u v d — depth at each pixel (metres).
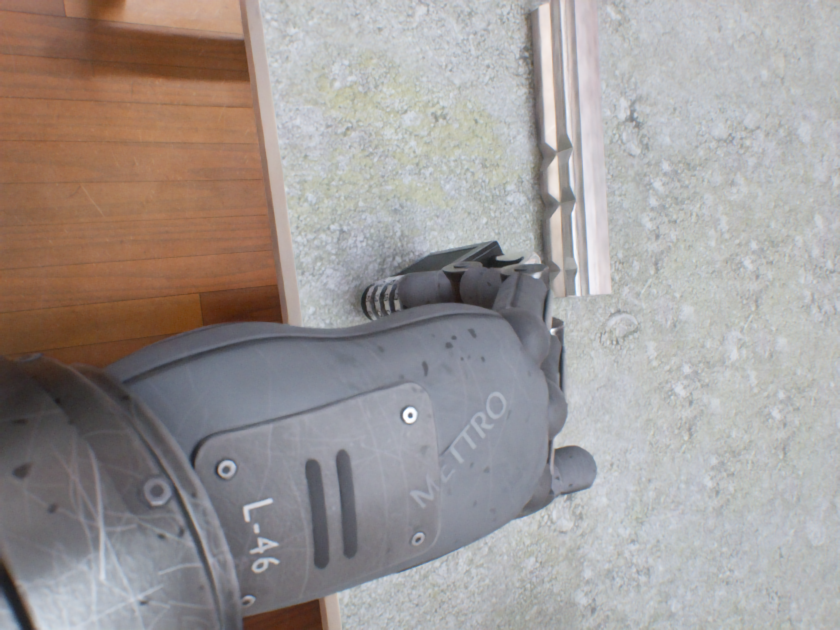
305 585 0.105
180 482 0.079
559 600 0.336
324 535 0.101
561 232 0.324
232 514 0.093
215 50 0.977
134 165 0.920
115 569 0.066
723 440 0.402
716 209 0.400
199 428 0.092
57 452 0.068
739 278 0.411
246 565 0.097
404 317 0.117
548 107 0.324
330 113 0.276
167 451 0.081
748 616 0.412
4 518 0.062
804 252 0.445
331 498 0.100
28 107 0.859
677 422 0.382
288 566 0.101
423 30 0.298
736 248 0.410
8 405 0.070
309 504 0.098
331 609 0.286
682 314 0.385
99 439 0.074
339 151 0.277
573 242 0.313
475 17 0.313
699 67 0.393
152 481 0.074
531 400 0.123
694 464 0.389
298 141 0.268
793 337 0.439
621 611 0.358
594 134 0.312
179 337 0.103
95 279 0.895
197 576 0.075
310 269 0.271
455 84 0.307
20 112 0.854
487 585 0.314
